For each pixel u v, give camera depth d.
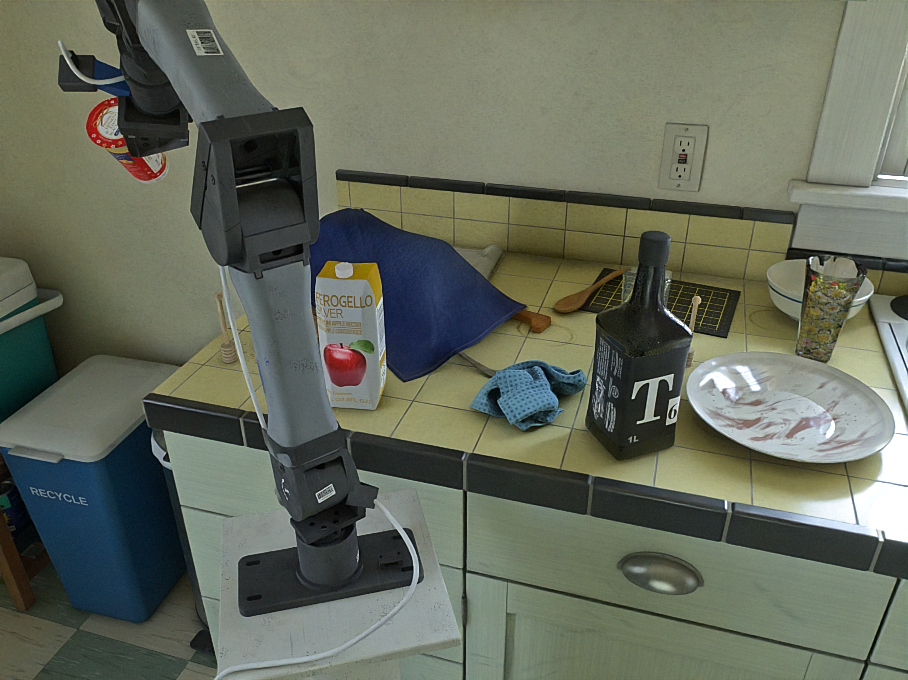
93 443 1.569
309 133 0.633
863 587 0.868
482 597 1.059
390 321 1.192
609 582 0.977
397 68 1.392
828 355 1.113
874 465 0.918
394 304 1.193
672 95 1.276
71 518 1.685
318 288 0.937
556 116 1.349
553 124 1.357
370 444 0.955
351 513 0.782
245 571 0.802
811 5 1.159
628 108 1.307
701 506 0.854
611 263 1.433
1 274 1.703
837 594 0.882
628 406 0.886
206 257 1.724
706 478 0.898
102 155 1.676
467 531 1.008
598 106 1.320
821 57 1.187
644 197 1.370
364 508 0.780
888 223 1.255
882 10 1.119
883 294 1.314
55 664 1.746
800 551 0.842
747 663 0.973
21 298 1.752
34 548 2.061
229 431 1.018
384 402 1.036
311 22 1.398
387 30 1.365
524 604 1.041
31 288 1.776
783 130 1.251
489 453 0.940
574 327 1.218
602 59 1.282
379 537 0.845
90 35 1.545
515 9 1.285
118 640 1.803
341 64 1.419
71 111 1.645
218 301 1.083
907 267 1.278
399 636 0.743
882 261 1.286
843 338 1.186
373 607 0.773
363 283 0.926
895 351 1.128
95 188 1.724
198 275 1.756
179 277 1.775
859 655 0.915
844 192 1.224
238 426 1.009
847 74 1.170
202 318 1.814
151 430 1.731
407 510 0.897
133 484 1.698
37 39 1.586
